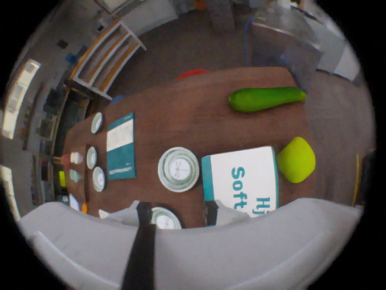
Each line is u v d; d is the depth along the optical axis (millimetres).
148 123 334
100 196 366
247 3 1143
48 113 1394
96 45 1004
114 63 1646
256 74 247
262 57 290
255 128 229
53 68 1193
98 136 438
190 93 304
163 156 267
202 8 1619
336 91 498
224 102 265
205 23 1448
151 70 1534
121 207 314
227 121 254
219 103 269
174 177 262
